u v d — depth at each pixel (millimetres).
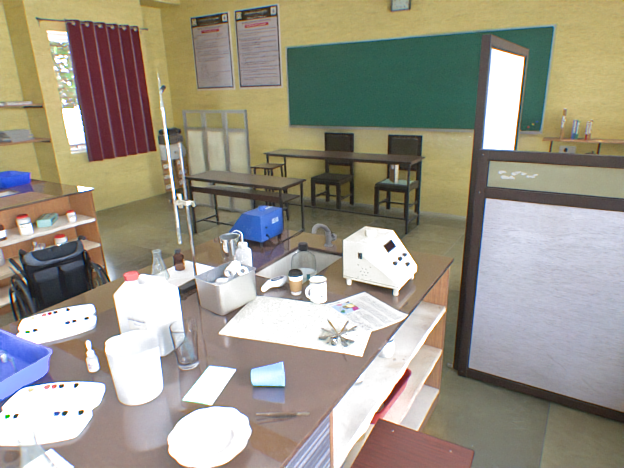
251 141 7752
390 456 1428
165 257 4929
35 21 5798
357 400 1673
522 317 2482
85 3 6318
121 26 6735
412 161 5183
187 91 8221
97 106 6646
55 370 1458
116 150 7027
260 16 6911
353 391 1723
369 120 6440
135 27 6938
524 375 2574
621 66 4721
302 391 1324
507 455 2177
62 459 1062
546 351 2464
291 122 7171
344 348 1528
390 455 1432
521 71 3290
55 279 3064
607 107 4893
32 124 6376
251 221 2507
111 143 6854
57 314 1817
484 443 2255
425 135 6083
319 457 1273
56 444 1147
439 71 5723
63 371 1451
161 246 5283
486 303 2571
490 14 5240
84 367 1470
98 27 6456
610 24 4667
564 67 5000
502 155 2277
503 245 2423
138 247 5273
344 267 1996
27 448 1136
